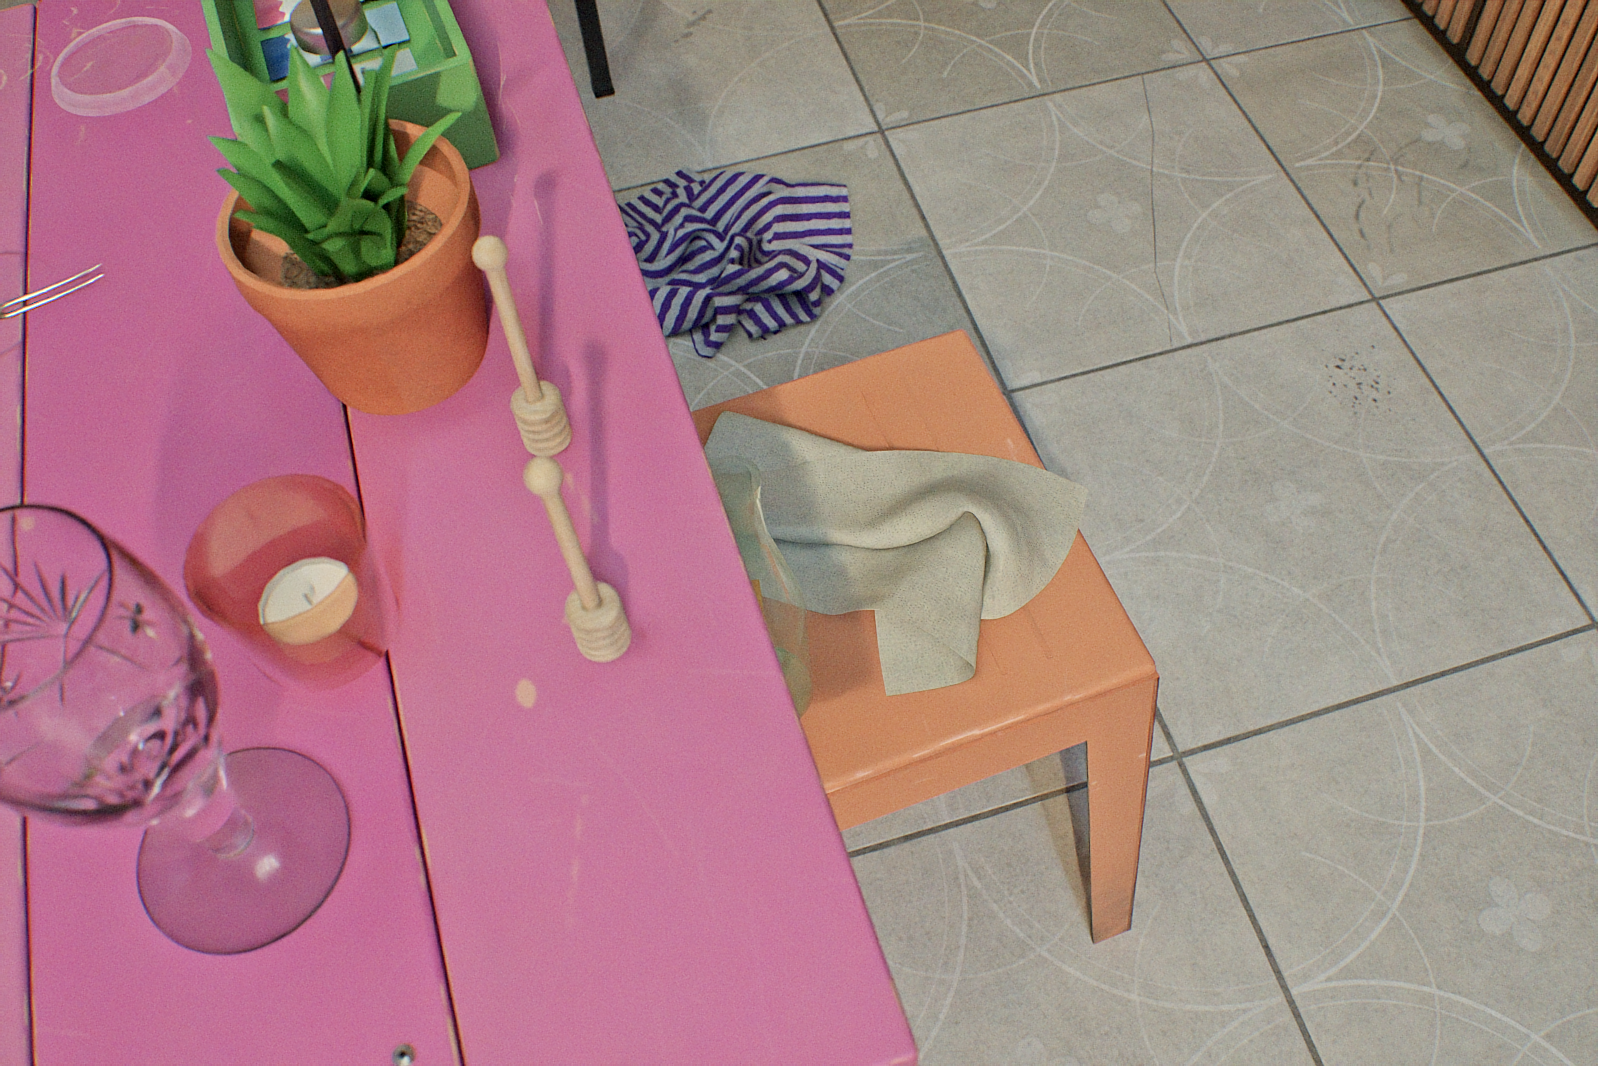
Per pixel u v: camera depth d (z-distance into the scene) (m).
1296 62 1.830
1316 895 1.210
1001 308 1.602
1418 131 1.749
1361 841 1.235
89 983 0.447
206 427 0.576
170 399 0.585
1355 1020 1.148
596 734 0.492
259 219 0.493
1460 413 1.497
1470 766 1.270
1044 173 1.724
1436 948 1.179
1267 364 1.543
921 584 0.842
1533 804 1.247
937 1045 1.152
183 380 0.591
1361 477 1.454
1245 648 1.348
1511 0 1.597
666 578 0.527
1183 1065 1.135
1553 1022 1.139
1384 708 1.306
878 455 0.914
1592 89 1.520
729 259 1.577
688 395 1.548
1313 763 1.279
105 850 0.473
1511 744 1.280
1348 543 1.410
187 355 0.599
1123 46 1.858
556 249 0.626
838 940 0.448
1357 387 1.521
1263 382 1.529
